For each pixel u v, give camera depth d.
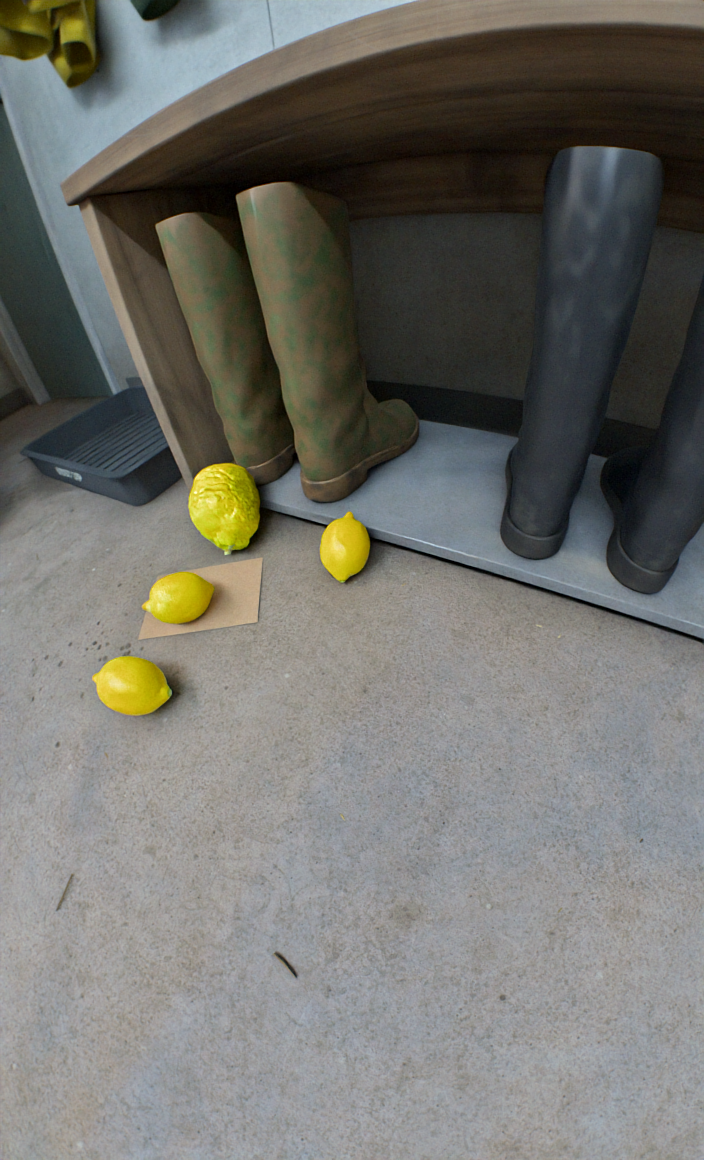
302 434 0.449
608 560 0.392
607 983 0.174
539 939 0.205
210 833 0.278
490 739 0.320
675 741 0.289
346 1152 0.115
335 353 0.388
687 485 0.268
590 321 0.225
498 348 0.546
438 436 0.633
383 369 0.669
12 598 0.506
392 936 0.219
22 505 0.730
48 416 1.258
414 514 0.486
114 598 0.484
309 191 0.258
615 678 0.344
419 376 0.647
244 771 0.317
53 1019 0.162
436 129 0.262
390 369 0.663
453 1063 0.154
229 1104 0.136
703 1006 0.144
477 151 0.337
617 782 0.276
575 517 0.459
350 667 0.386
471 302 0.512
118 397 0.966
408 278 0.526
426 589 0.450
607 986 0.173
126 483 0.594
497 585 0.444
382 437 0.547
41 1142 0.092
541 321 0.254
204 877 0.253
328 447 0.459
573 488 0.346
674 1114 0.099
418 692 0.360
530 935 0.208
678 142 0.201
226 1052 0.162
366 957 0.210
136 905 0.234
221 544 0.500
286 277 0.306
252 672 0.390
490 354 0.559
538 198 0.350
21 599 0.502
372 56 0.130
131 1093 0.133
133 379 1.017
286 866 0.259
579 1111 0.117
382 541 0.515
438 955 0.207
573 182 0.166
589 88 0.146
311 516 0.516
